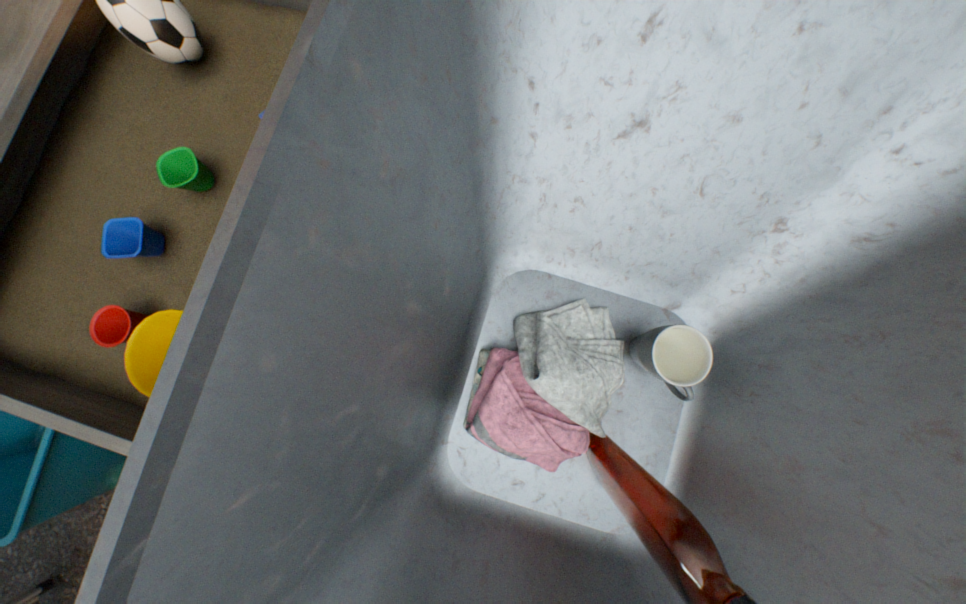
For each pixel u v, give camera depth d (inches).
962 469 7.03
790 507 9.78
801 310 11.17
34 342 20.68
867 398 8.91
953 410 7.41
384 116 6.08
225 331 4.35
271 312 4.94
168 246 21.56
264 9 23.41
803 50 7.99
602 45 8.90
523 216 13.10
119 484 3.83
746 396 12.03
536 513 13.35
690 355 12.09
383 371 8.45
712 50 8.42
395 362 8.91
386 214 6.90
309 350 5.86
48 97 21.66
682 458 13.39
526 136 10.82
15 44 18.39
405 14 5.86
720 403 12.88
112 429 17.42
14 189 21.45
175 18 19.23
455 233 10.36
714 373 13.50
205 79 22.77
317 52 4.48
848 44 7.71
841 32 7.60
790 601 9.07
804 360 10.63
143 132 22.37
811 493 9.42
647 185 11.27
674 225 12.04
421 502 12.28
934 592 6.86
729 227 11.60
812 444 9.76
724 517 11.43
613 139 10.51
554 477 13.55
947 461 7.27
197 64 22.89
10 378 18.87
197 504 4.59
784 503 9.95
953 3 6.81
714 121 9.51
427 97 7.15
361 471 8.70
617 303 14.29
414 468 12.27
